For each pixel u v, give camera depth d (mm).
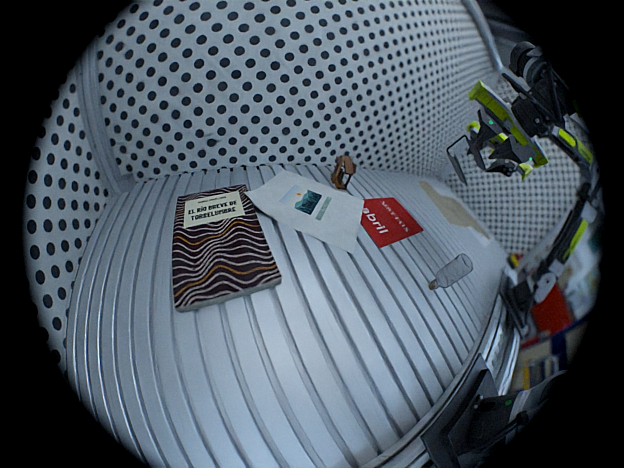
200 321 156
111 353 65
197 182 325
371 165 596
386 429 94
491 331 171
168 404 67
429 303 252
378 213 397
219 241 219
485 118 119
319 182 435
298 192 377
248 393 120
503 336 196
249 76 240
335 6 142
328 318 203
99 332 71
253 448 63
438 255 355
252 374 132
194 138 289
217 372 121
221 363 130
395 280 270
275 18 148
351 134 457
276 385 136
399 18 165
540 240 332
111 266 138
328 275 250
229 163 383
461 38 179
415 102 415
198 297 158
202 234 218
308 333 183
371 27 195
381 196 473
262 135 365
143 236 199
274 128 363
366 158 558
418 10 130
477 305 261
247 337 161
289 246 270
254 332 177
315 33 197
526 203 405
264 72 245
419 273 294
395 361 169
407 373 156
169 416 58
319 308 210
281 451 67
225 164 379
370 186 507
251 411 103
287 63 244
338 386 140
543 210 307
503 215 552
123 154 203
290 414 112
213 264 193
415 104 422
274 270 212
